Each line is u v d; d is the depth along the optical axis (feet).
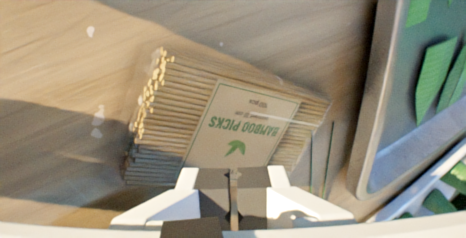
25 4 0.297
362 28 0.568
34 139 0.375
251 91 0.465
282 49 0.500
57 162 0.407
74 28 0.336
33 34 0.316
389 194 1.104
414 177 1.163
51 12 0.315
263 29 0.463
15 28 0.303
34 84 0.343
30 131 0.367
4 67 0.316
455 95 0.914
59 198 0.436
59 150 0.400
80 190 0.448
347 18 0.536
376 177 0.819
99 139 0.423
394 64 0.531
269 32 0.471
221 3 0.410
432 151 0.883
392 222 0.165
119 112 0.418
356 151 0.684
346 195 0.903
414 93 0.772
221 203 0.279
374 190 0.793
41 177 0.405
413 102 0.817
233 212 0.662
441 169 1.141
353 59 0.600
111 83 0.392
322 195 0.818
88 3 0.330
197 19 0.406
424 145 0.893
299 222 0.212
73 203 0.453
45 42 0.327
